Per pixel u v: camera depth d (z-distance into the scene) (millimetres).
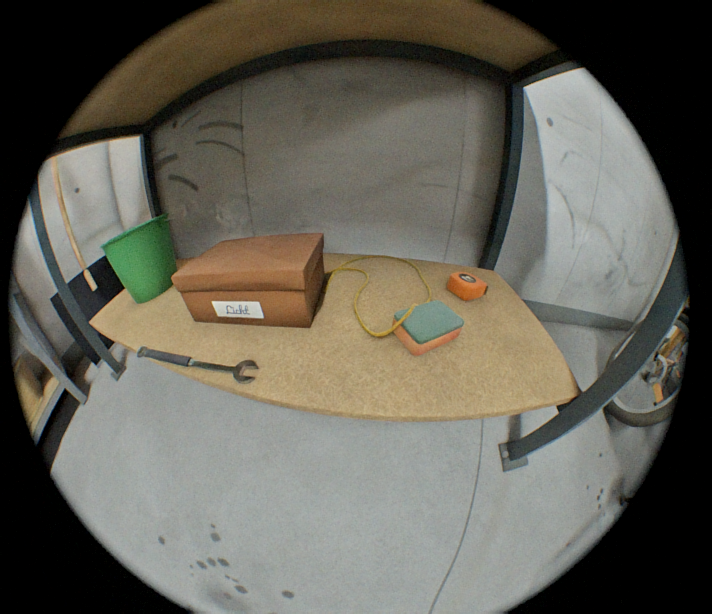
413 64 213
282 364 240
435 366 237
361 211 511
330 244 585
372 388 215
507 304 353
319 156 422
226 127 352
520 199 388
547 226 405
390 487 265
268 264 245
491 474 248
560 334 558
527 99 175
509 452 267
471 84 214
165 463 231
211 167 434
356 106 323
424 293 376
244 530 174
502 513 171
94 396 268
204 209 529
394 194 468
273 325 294
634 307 386
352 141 389
